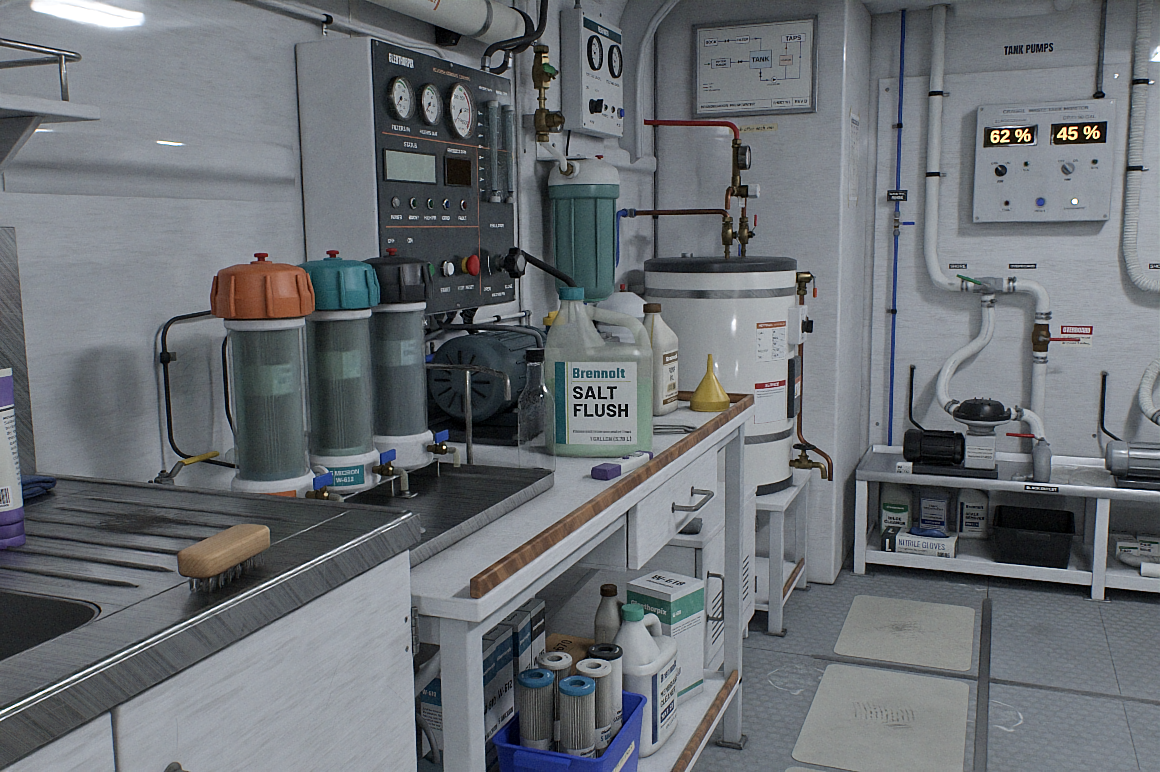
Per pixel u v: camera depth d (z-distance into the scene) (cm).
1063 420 373.8
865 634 309.1
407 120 178.3
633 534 163.5
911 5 365.9
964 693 269.4
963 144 373.3
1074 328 368.3
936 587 349.2
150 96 144.6
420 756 207.6
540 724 182.7
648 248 350.3
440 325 206.9
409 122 179.0
